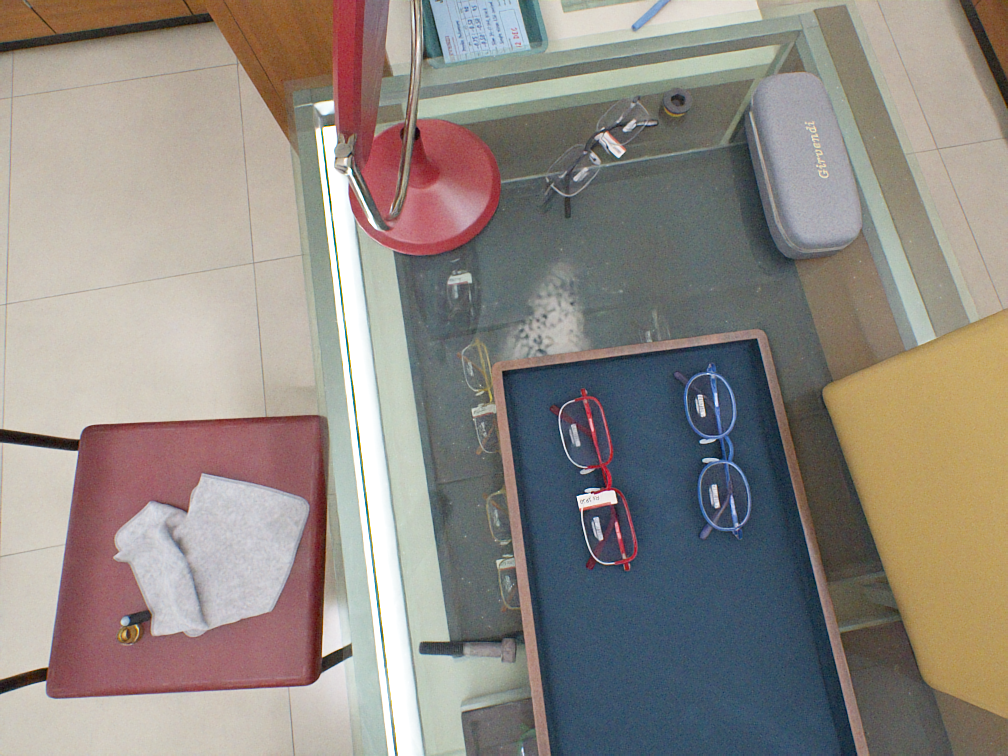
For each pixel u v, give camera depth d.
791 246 0.486
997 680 0.355
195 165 1.538
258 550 0.883
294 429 0.930
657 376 0.474
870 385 0.412
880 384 0.402
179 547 0.881
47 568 1.293
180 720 1.222
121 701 1.229
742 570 0.438
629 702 0.416
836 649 0.412
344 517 0.463
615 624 0.429
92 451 0.920
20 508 1.324
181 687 0.841
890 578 0.437
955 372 0.336
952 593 0.377
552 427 0.464
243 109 1.580
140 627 0.852
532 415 0.466
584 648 0.425
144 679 0.841
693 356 0.479
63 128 1.563
